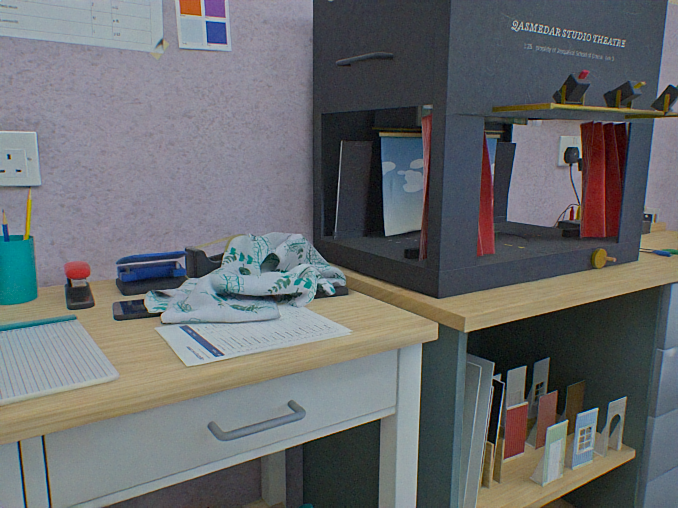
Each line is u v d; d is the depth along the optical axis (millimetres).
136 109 983
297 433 687
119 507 1089
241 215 1125
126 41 955
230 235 1119
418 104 856
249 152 1111
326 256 1131
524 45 873
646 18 1034
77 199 956
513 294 902
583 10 935
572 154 1619
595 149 1113
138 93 980
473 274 898
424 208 898
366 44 950
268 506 1192
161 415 587
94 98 944
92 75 936
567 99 798
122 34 950
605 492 1255
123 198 996
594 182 1117
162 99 1004
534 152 1574
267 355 636
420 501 928
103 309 808
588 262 1065
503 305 840
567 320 1292
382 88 926
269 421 621
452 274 872
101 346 661
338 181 1172
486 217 955
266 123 1120
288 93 1135
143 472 587
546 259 994
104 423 556
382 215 1251
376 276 994
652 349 1133
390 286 948
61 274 962
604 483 1255
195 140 1049
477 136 851
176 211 1052
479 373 892
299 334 701
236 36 1058
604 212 1111
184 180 1050
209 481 1187
